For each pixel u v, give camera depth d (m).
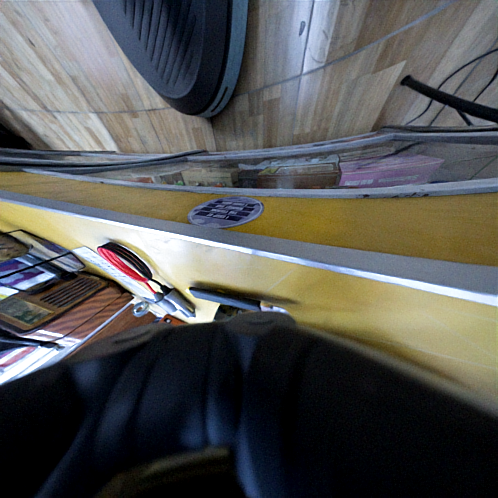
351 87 0.692
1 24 1.211
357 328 0.111
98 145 1.518
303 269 0.093
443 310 0.076
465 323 0.077
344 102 0.717
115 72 1.054
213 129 0.987
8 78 1.459
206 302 0.222
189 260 0.151
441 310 0.076
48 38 1.126
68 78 1.225
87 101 1.270
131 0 0.618
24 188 0.306
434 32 0.603
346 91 0.701
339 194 0.174
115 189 0.307
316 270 0.089
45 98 1.427
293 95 0.759
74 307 0.334
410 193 0.154
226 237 0.114
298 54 0.697
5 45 1.289
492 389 0.098
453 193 0.148
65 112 1.431
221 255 0.121
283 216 0.152
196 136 1.060
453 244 0.098
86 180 0.374
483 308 0.070
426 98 0.662
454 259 0.088
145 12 0.616
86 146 1.595
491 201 0.132
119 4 0.639
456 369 0.098
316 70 0.700
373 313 0.094
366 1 0.609
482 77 0.625
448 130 0.362
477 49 0.604
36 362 2.066
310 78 0.715
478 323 0.075
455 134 0.329
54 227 0.246
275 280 0.113
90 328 0.362
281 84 0.756
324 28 0.651
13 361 2.075
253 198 0.206
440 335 0.086
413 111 0.683
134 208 0.209
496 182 0.142
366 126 0.735
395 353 0.112
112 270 0.316
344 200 0.170
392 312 0.088
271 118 0.836
